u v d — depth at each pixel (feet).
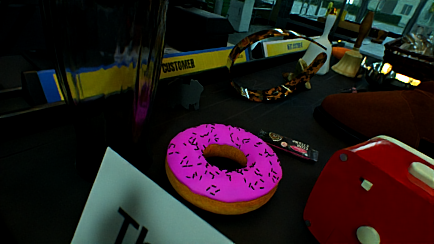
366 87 1.967
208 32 1.678
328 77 1.998
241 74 1.646
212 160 0.855
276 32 1.194
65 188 0.644
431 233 0.433
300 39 2.385
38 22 1.286
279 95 1.351
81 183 0.668
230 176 0.638
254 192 0.630
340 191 0.574
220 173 0.643
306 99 1.499
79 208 0.603
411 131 0.975
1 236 0.520
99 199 0.372
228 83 1.479
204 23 1.638
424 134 0.951
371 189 0.513
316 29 5.182
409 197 0.455
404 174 0.490
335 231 0.600
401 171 0.498
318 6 20.551
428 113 0.925
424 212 0.438
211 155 0.814
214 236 0.286
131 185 0.346
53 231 0.544
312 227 0.659
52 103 0.818
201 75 1.334
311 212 0.655
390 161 0.525
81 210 0.600
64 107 0.844
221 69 1.449
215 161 0.854
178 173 0.640
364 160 0.517
